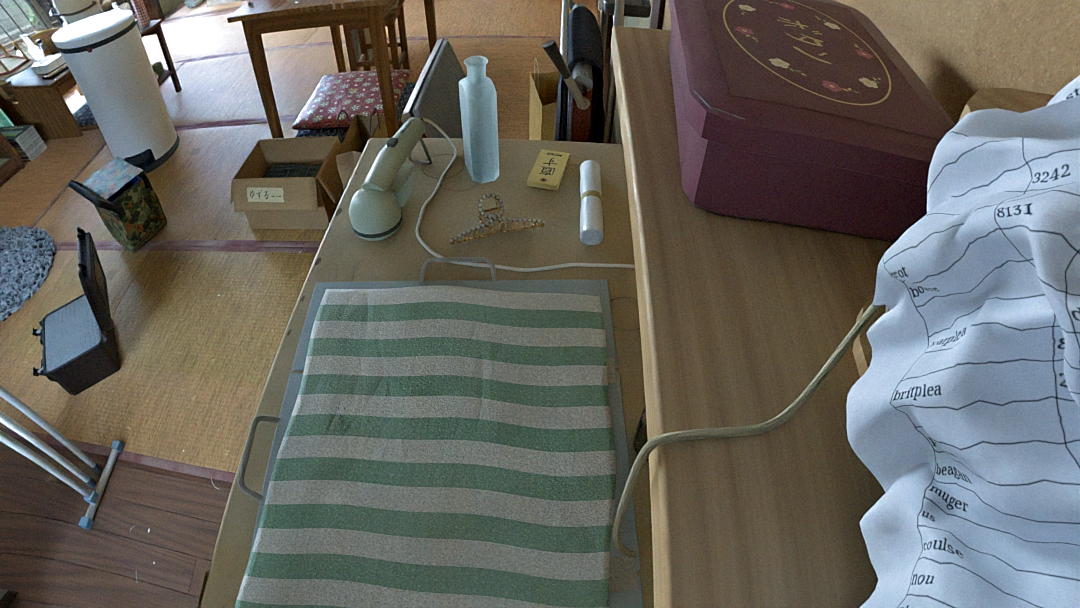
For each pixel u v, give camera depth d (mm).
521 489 524
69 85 2397
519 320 655
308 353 619
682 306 192
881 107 196
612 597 460
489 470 536
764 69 208
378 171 730
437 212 791
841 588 128
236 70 2903
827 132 181
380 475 529
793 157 190
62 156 2420
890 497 120
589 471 535
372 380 600
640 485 535
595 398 588
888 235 212
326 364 610
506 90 2612
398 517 502
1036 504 85
